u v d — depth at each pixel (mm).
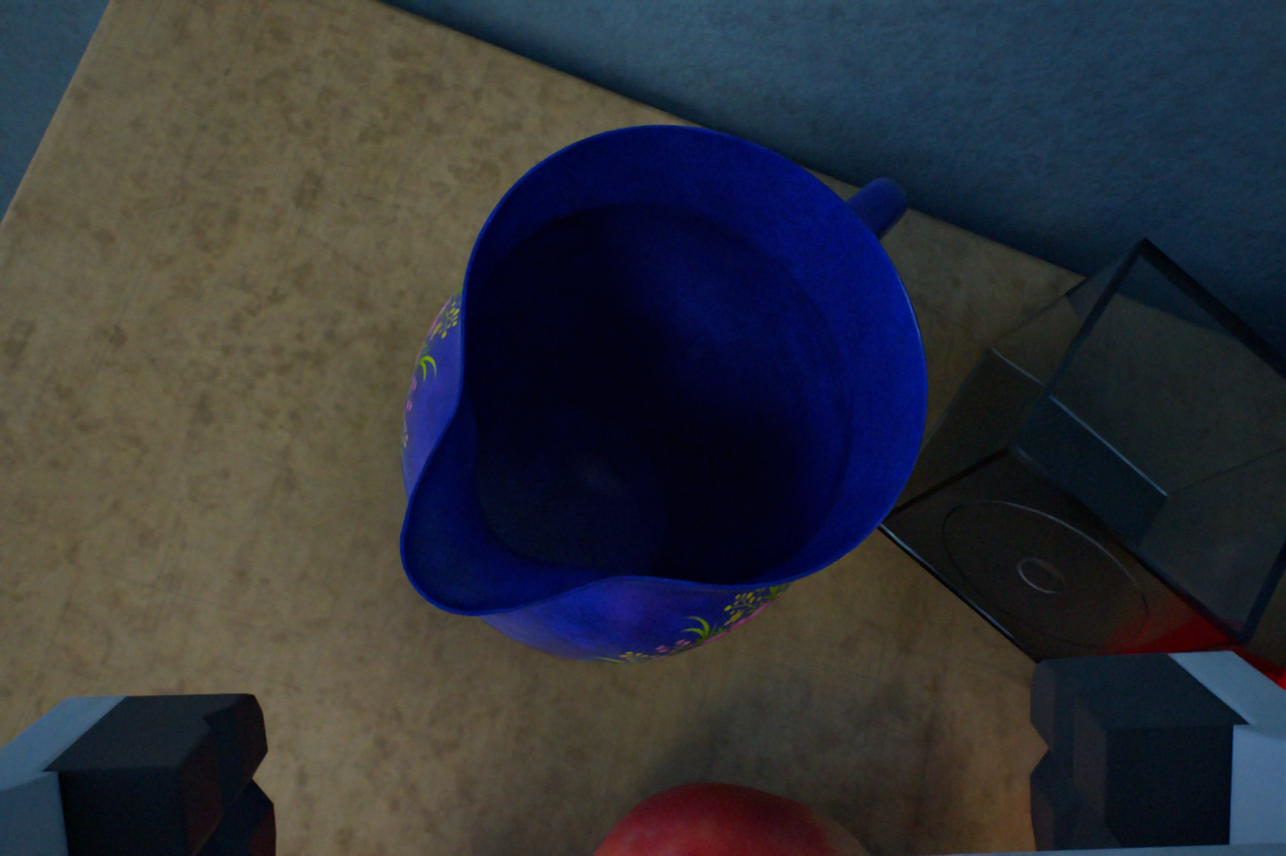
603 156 254
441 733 323
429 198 366
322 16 374
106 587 311
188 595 316
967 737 364
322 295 349
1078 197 441
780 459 323
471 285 235
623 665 342
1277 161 401
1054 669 95
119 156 344
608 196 267
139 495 319
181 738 90
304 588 324
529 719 330
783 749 348
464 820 318
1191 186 422
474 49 385
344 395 342
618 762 334
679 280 318
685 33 412
